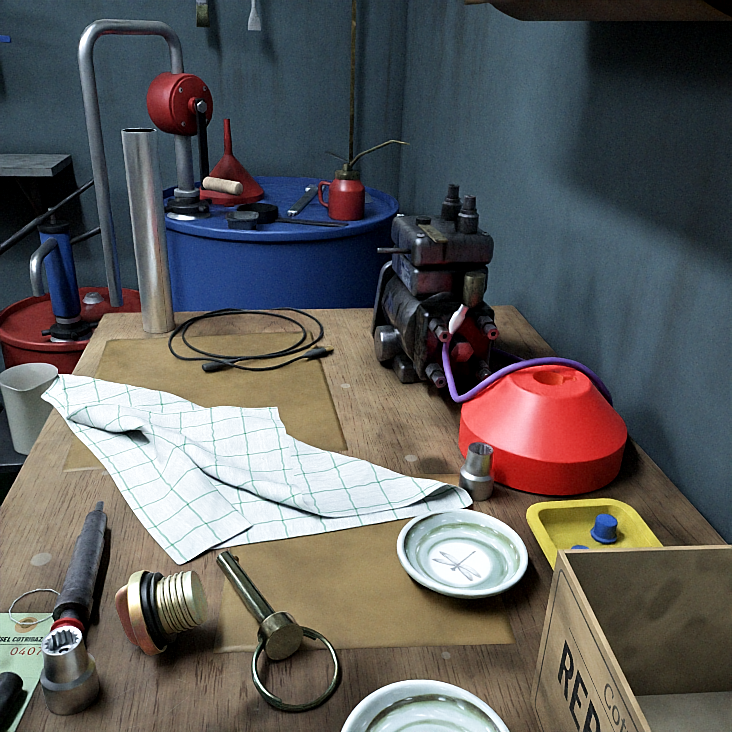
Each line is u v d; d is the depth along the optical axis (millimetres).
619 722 309
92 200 1873
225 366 833
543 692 410
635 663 425
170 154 1851
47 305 1856
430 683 416
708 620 414
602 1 537
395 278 859
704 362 610
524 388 641
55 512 585
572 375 668
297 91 1829
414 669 454
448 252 752
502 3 738
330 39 1787
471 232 763
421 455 682
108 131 1807
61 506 592
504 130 1095
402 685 414
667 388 668
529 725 420
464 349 750
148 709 421
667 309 664
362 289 1530
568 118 865
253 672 431
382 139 1910
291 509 597
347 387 805
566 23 863
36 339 1659
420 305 763
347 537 568
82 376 778
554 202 915
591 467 619
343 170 1530
